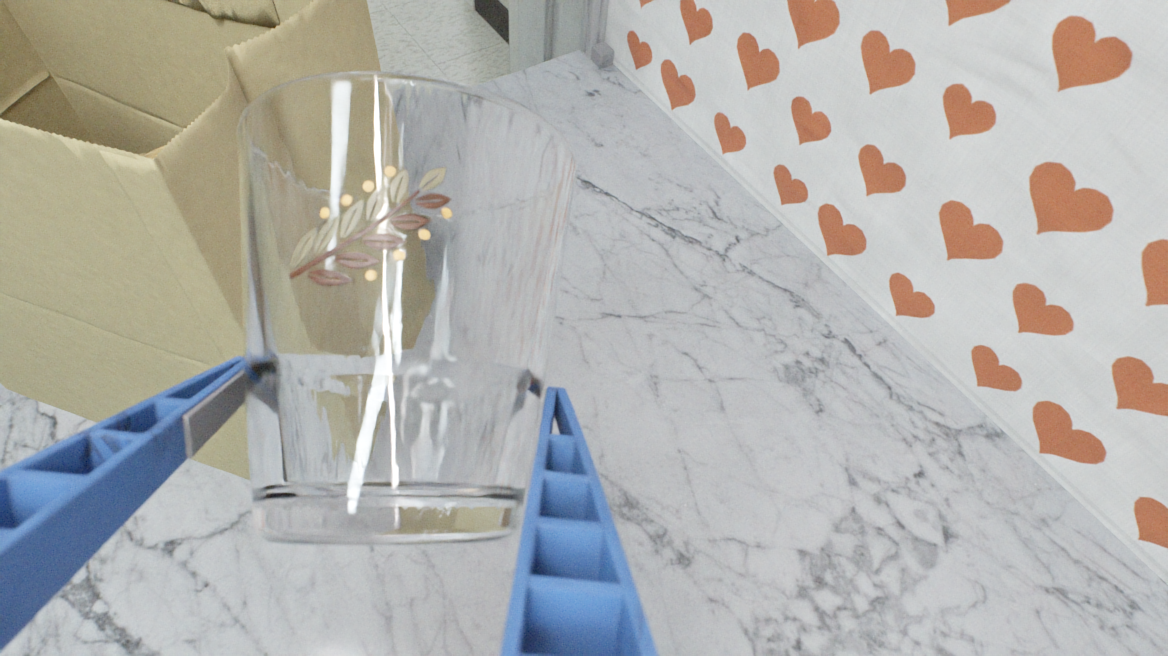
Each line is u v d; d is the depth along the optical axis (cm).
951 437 56.3
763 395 57.1
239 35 37.9
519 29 163.4
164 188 26.1
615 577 11.1
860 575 49.6
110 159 25.6
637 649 9.6
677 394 56.6
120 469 12.5
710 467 53.3
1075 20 40.4
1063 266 47.1
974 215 50.8
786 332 60.8
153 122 47.2
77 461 13.1
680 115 73.7
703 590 48.2
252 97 30.6
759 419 55.9
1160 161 40.0
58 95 49.1
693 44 67.4
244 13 36.7
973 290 53.6
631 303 61.3
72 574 11.6
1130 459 49.2
